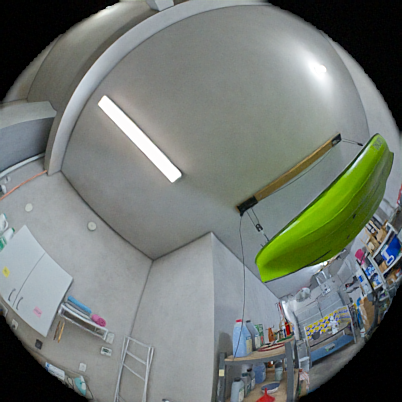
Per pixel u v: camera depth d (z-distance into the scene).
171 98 0.760
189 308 0.822
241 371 0.321
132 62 0.498
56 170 1.013
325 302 2.429
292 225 0.469
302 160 0.914
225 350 0.459
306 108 0.605
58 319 0.321
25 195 0.509
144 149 0.958
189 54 0.490
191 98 0.758
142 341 0.689
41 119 0.403
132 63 0.506
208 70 0.591
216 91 0.706
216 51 0.451
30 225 0.519
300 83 0.459
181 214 1.372
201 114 0.833
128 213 1.423
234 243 1.569
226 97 0.729
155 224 1.479
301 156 0.895
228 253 1.545
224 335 0.569
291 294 3.251
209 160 1.045
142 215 1.421
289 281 2.393
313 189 1.056
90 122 0.821
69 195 1.168
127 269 1.441
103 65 0.382
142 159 1.067
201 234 1.512
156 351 0.545
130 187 1.232
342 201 0.272
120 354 0.518
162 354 0.503
